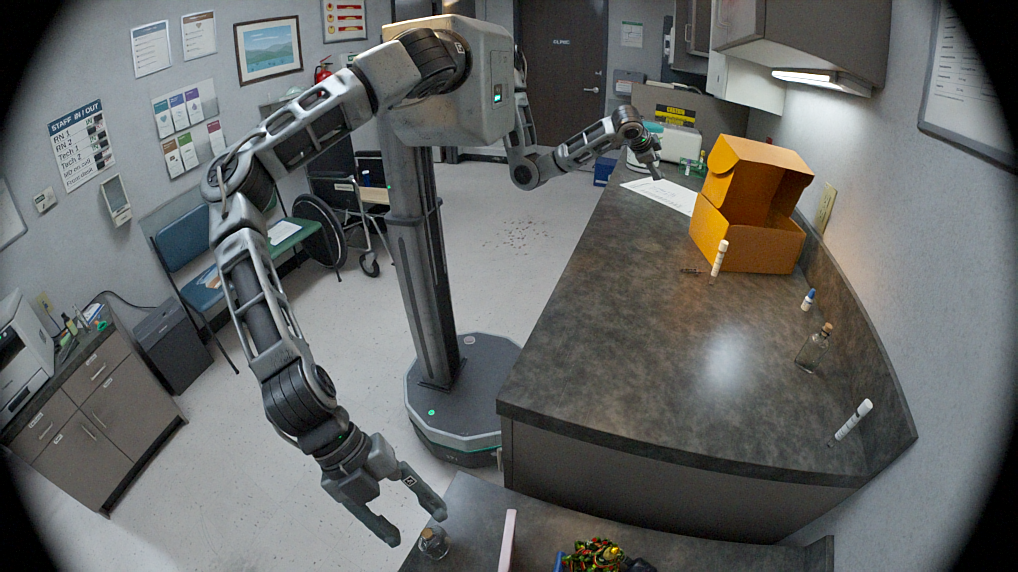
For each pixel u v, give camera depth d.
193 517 0.860
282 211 2.187
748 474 0.342
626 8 2.639
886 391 0.277
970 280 0.144
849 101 0.430
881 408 0.278
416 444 1.319
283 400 0.281
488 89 0.601
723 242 0.567
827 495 0.304
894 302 0.311
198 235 1.524
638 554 0.389
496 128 0.686
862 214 0.426
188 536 0.780
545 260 2.410
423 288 0.969
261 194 0.389
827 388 0.393
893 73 0.253
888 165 0.326
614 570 0.307
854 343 0.396
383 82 0.418
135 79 0.851
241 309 0.310
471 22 0.509
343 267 2.404
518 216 2.982
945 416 0.152
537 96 3.681
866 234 0.411
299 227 1.893
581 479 0.490
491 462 1.198
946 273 0.191
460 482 0.504
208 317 1.751
